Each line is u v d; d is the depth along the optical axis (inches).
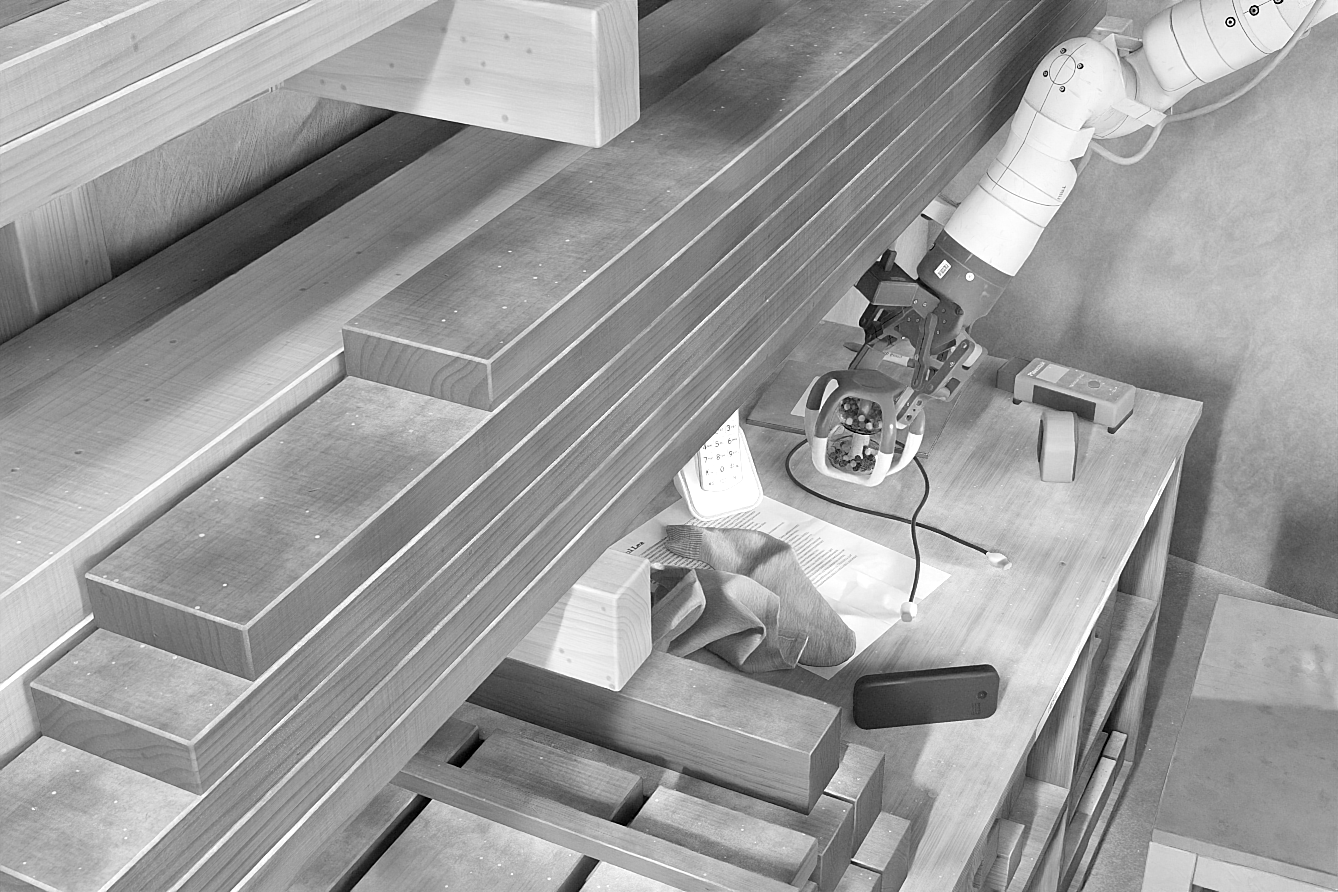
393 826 50.62
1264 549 109.75
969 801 59.85
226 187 52.58
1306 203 98.81
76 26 26.43
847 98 49.59
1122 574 87.40
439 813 50.68
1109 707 80.69
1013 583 70.25
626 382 41.03
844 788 53.57
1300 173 98.30
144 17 27.31
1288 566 109.23
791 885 47.22
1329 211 98.20
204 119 29.02
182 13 28.04
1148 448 78.58
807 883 50.57
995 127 63.44
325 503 33.20
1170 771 60.53
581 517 40.51
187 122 28.67
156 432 34.68
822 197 49.58
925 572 70.93
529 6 34.25
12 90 25.31
